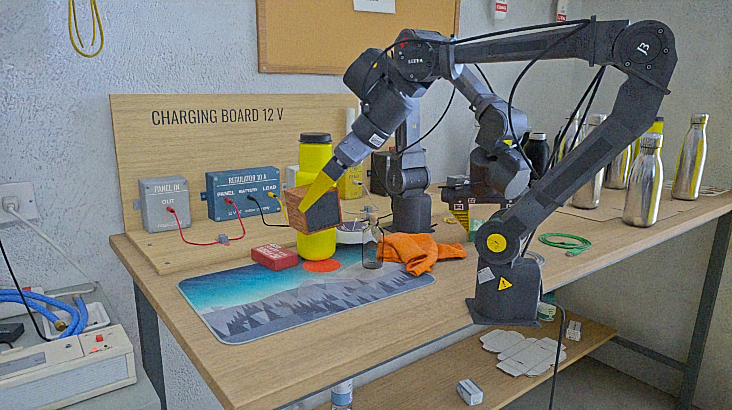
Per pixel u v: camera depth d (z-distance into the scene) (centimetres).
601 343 187.9
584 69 196.4
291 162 122.6
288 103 118.4
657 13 172.4
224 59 110.4
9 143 89.4
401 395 152.7
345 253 93.7
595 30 53.4
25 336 80.9
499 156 81.6
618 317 199.9
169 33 102.0
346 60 129.4
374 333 64.5
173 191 101.0
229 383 53.4
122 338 69.0
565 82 198.3
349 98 129.2
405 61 65.9
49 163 93.9
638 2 176.8
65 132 94.4
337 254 93.1
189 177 107.4
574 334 186.9
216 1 106.5
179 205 102.4
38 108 90.9
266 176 114.1
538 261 91.9
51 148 93.6
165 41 101.9
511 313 67.7
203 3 104.9
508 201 90.9
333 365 57.1
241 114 111.6
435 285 80.2
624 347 199.6
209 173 108.5
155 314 105.6
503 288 66.4
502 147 82.0
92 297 95.6
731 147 160.5
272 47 115.7
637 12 177.5
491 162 83.1
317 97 123.1
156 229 100.5
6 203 85.9
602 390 189.4
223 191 108.3
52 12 89.0
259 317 67.9
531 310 67.8
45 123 92.1
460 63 64.1
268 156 118.2
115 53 96.7
